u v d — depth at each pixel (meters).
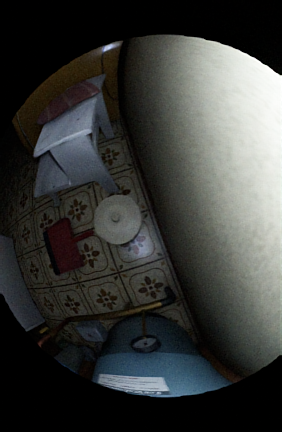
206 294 0.376
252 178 0.127
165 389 0.068
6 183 0.634
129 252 0.722
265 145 0.094
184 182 0.297
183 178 0.295
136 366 0.187
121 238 0.528
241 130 0.113
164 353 0.265
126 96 0.557
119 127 0.836
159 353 0.263
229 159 0.150
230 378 0.135
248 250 0.164
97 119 0.579
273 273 0.122
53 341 0.455
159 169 0.442
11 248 0.538
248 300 0.178
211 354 0.500
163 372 0.164
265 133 0.087
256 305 0.157
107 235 0.522
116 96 0.602
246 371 0.100
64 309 0.600
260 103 0.071
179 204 0.372
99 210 0.534
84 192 0.742
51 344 0.399
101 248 0.707
